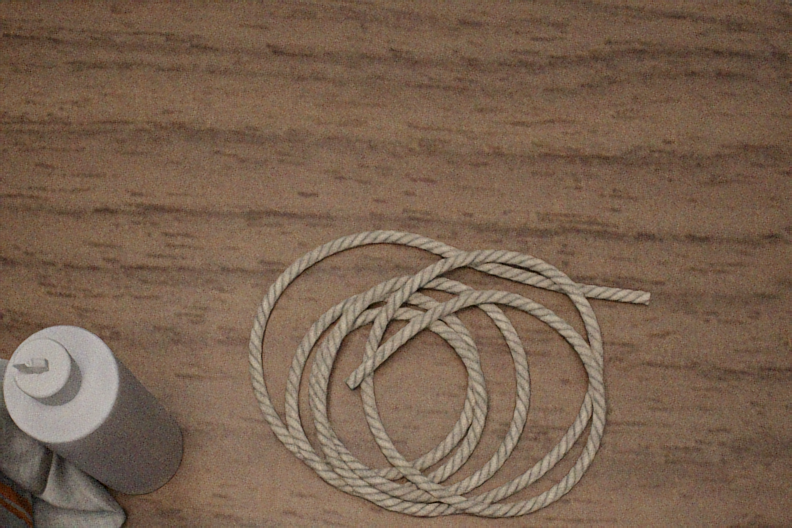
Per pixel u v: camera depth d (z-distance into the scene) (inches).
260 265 32.72
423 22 34.98
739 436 30.98
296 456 30.86
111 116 34.23
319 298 32.40
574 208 33.07
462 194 33.26
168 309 32.37
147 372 31.83
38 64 34.83
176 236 33.03
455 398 31.47
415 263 32.66
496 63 34.51
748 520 30.27
